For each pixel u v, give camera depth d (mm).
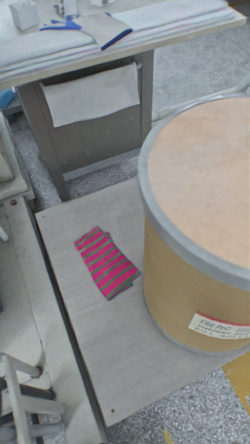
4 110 1558
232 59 1947
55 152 1088
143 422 859
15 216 1115
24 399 504
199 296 522
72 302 932
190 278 492
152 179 481
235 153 509
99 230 1075
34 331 877
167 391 788
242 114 567
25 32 695
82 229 1084
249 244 409
